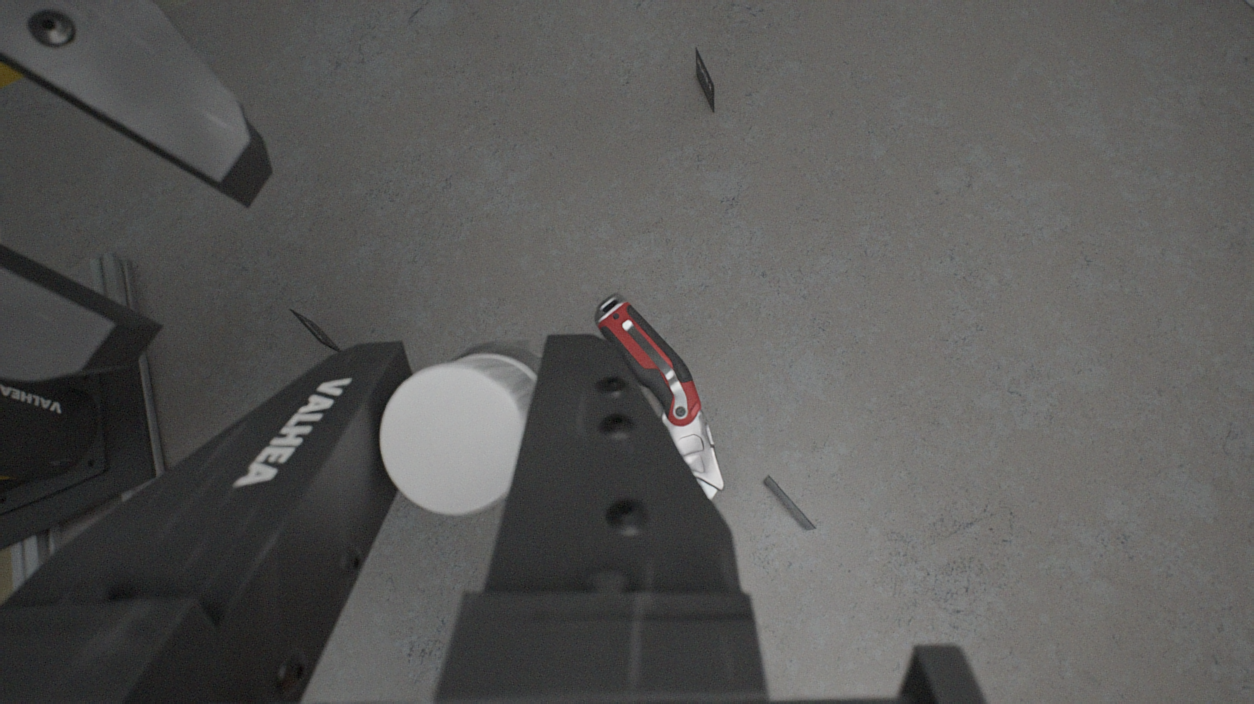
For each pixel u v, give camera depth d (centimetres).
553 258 47.6
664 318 44.8
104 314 11.0
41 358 10.5
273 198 53.2
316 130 55.0
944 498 38.5
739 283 44.9
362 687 39.7
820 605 37.6
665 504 9.1
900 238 44.3
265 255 51.5
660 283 45.7
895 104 47.8
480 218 49.7
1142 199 42.7
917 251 43.8
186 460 10.7
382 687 39.5
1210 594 35.0
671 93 51.0
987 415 39.7
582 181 49.5
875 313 42.8
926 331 41.9
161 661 6.9
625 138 50.2
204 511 9.6
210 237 52.8
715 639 6.5
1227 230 41.3
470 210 50.1
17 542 44.0
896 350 41.8
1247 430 37.4
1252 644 34.0
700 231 46.6
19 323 10.4
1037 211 43.5
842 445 40.3
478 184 50.8
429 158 52.3
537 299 46.7
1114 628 35.1
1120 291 41.0
